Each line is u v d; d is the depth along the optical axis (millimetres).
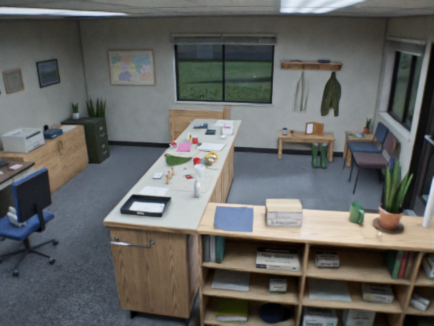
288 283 2650
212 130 4560
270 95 6250
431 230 2302
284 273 2385
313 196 4864
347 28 5520
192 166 3419
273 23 5690
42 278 3279
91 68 6505
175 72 6389
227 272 2769
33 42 5089
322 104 5982
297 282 2659
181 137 4299
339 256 2540
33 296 3048
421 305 2333
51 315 2844
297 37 5704
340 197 4825
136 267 2612
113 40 6243
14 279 3255
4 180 3669
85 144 5787
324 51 5709
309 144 6321
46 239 3900
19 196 3025
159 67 6282
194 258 2811
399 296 2430
